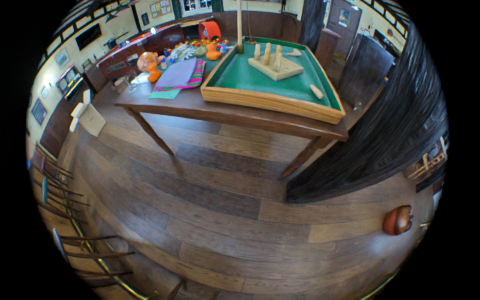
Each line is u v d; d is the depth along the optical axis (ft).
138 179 3.141
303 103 1.070
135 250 1.900
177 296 1.231
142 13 7.430
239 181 3.177
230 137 3.906
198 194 2.994
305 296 1.133
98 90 7.034
